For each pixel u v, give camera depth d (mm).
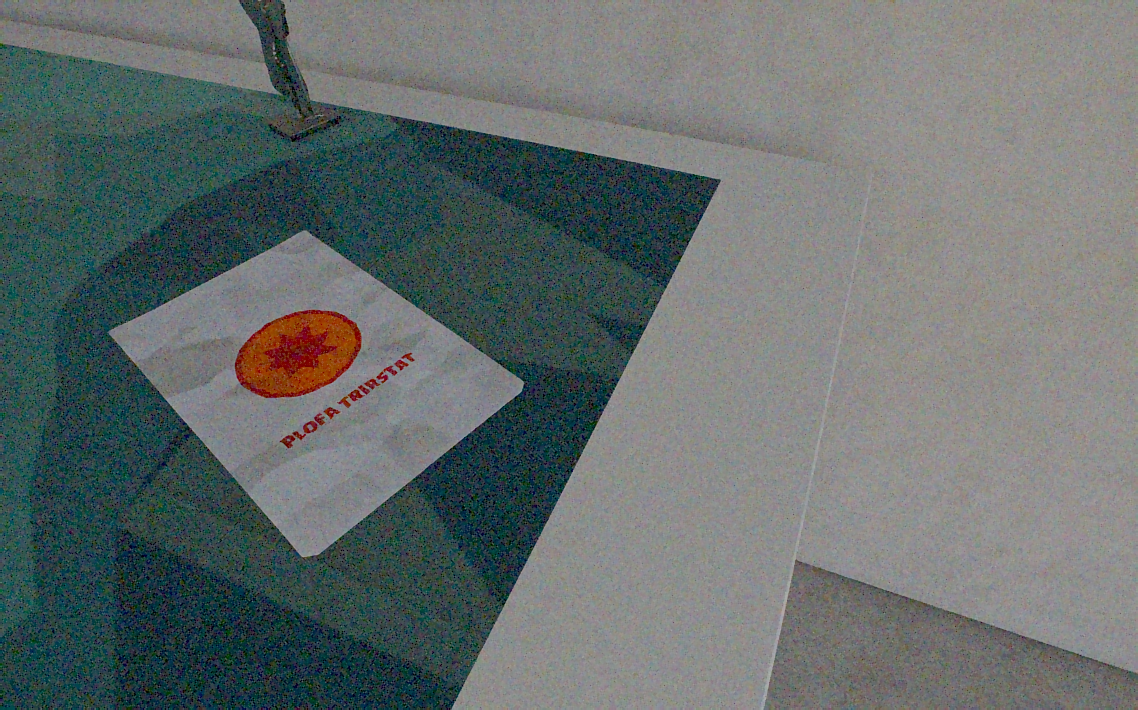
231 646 280
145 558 309
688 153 577
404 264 467
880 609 1098
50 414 373
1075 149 550
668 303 436
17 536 317
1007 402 756
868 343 775
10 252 486
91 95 684
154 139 610
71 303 443
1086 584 917
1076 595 941
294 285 451
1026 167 575
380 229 499
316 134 610
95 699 264
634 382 387
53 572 304
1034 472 813
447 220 506
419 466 343
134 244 490
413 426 362
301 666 274
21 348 412
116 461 349
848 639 1063
